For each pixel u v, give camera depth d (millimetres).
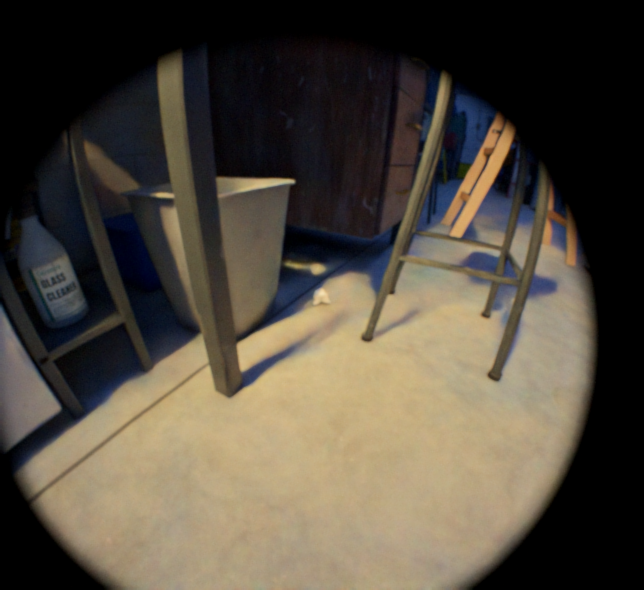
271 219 554
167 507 331
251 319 636
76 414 433
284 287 867
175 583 259
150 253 559
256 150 963
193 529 311
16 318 314
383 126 707
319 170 878
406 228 488
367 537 305
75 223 899
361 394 496
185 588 256
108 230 777
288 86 780
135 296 817
